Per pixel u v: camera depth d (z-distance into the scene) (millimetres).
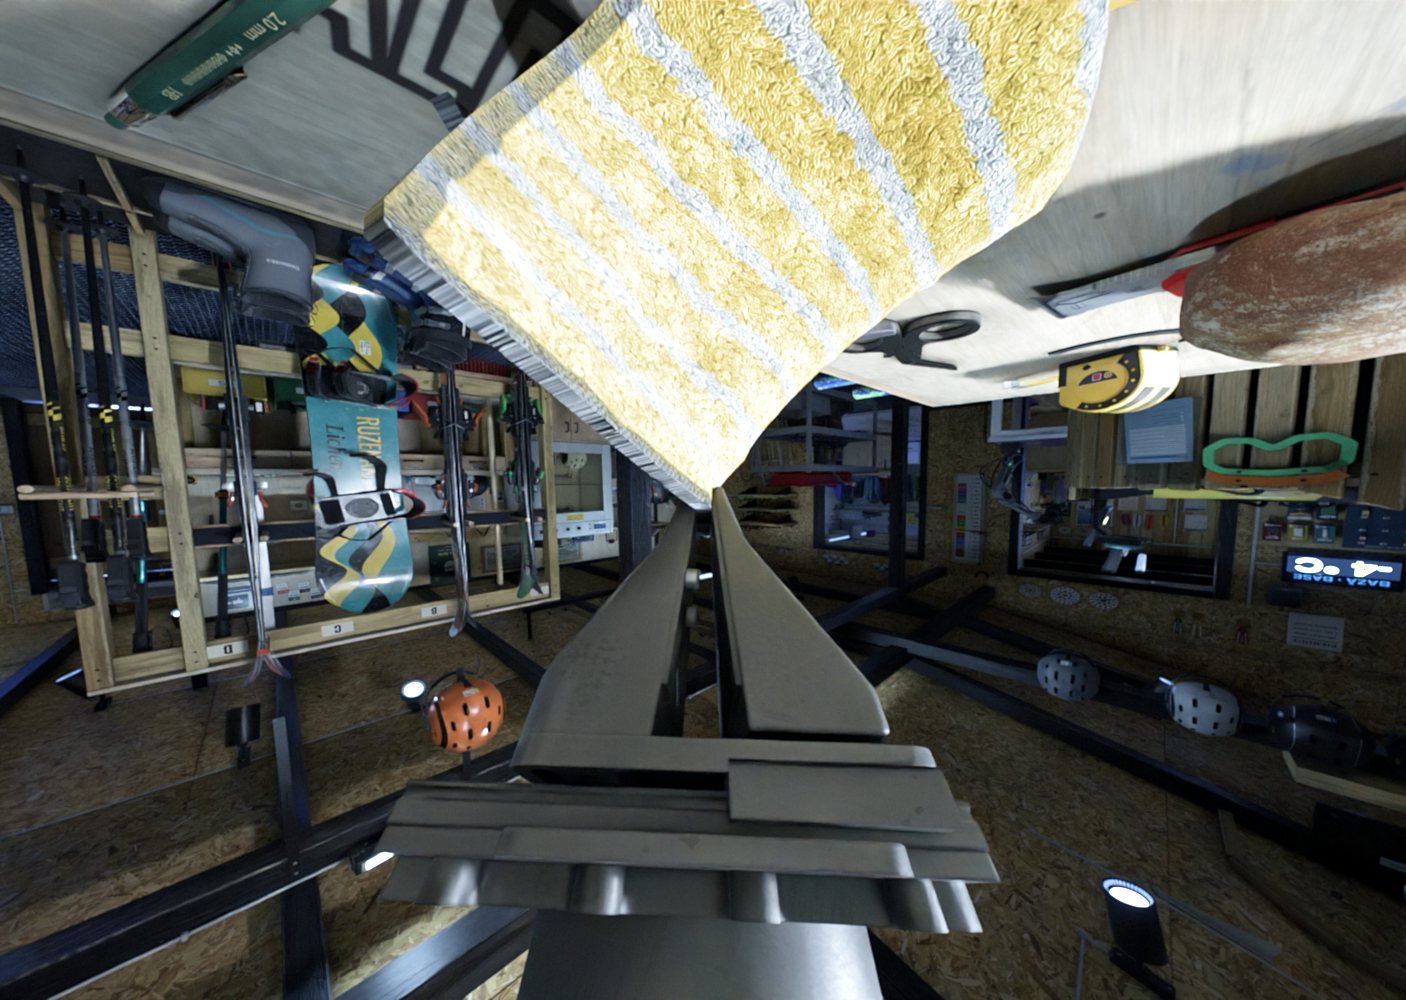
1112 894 1278
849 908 57
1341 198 172
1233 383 1046
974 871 55
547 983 61
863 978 63
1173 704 1803
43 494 922
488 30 107
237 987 1075
